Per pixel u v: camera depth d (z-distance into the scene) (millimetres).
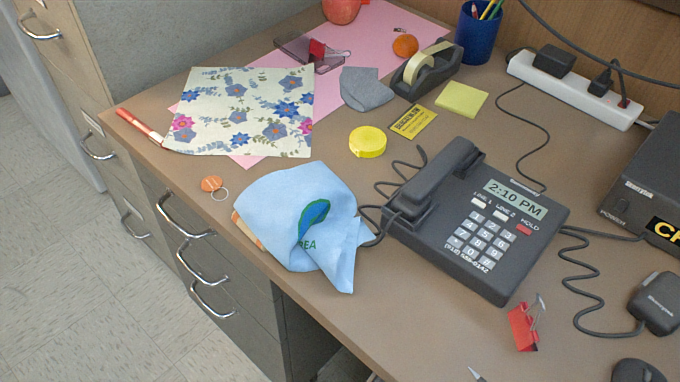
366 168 795
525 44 992
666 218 660
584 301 644
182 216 944
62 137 1548
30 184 1734
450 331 613
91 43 834
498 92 932
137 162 954
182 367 1318
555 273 671
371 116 879
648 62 851
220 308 1181
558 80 899
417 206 655
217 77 942
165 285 1480
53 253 1547
